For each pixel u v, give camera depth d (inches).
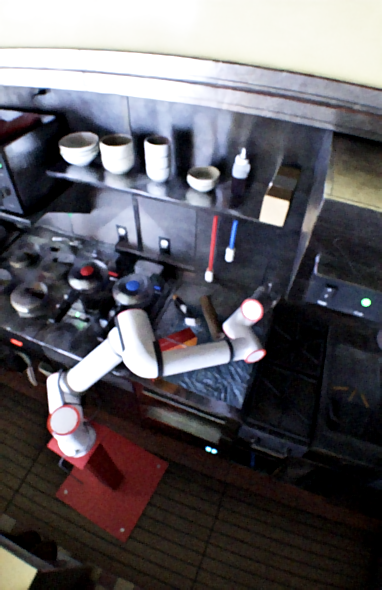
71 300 60.92
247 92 26.20
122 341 41.91
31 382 88.17
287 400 56.59
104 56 27.99
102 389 70.41
